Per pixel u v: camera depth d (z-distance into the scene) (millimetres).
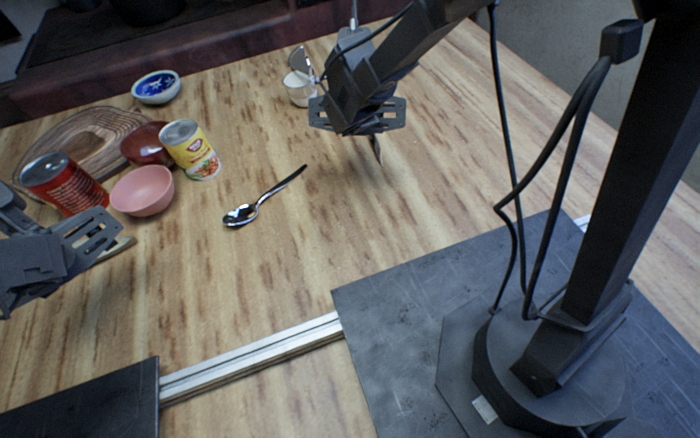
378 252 554
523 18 1260
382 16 1288
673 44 119
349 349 435
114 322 534
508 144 227
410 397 395
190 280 563
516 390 316
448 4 149
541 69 1265
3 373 506
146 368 450
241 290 542
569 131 664
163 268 583
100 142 795
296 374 459
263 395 448
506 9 1322
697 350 422
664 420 356
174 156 645
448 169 642
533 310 246
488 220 566
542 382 272
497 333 347
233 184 683
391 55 248
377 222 589
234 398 450
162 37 1179
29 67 1163
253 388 455
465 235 555
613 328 283
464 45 884
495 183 610
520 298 365
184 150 630
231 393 454
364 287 482
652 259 496
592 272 207
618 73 1003
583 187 583
